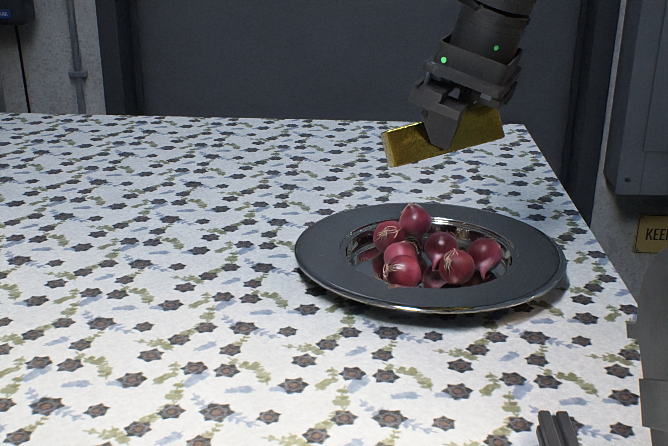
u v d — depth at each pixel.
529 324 0.714
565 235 0.906
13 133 1.272
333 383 0.623
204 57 2.114
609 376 0.637
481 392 0.614
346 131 1.304
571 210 0.980
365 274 0.761
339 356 0.660
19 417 0.578
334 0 2.039
